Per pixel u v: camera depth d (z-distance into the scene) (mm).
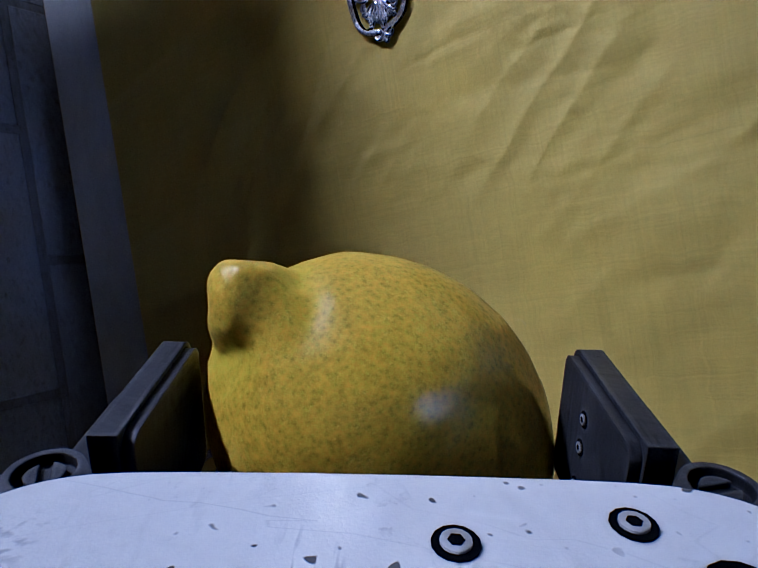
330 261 130
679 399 248
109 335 493
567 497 68
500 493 69
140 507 66
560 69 264
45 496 68
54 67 505
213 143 398
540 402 138
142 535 62
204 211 410
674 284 245
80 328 541
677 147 240
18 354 498
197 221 415
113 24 450
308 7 342
